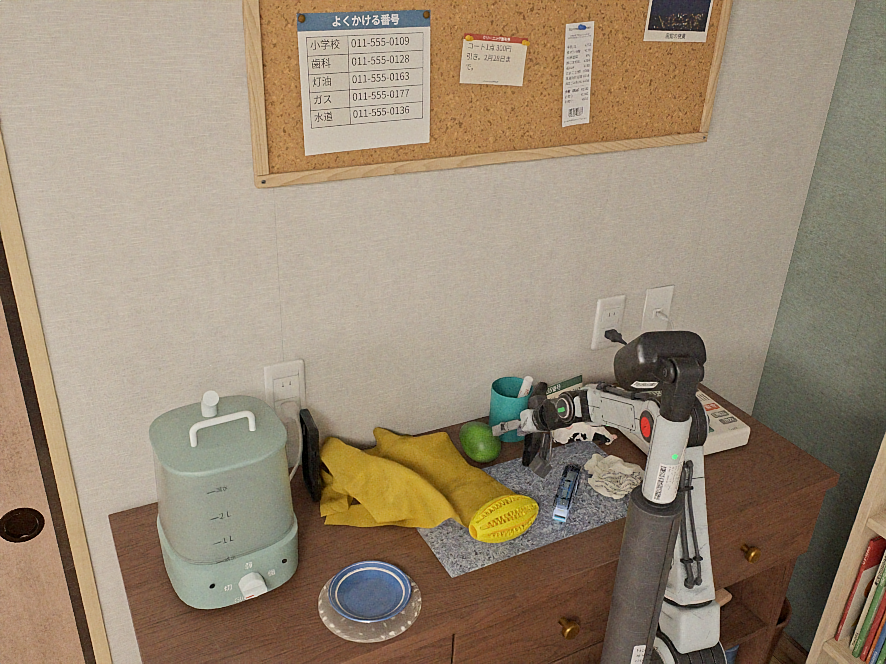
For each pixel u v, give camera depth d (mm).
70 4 1006
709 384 1954
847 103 1697
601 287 1645
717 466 1506
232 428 1107
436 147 1318
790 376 1959
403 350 1477
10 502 1264
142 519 1312
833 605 1589
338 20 1156
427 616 1153
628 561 815
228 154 1177
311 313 1354
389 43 1206
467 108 1315
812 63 1657
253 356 1337
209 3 1080
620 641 858
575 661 1359
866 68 1646
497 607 1183
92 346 1202
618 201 1568
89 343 1198
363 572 1204
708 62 1511
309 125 1200
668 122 1527
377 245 1358
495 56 1296
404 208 1352
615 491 1409
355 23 1169
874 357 1748
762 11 1536
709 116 1562
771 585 1662
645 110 1489
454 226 1414
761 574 1682
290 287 1315
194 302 1248
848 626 1627
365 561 1213
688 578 925
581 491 1422
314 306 1351
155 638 1099
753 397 2064
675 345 753
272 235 1262
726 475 1482
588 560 1268
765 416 2052
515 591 1203
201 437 1087
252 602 1163
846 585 1567
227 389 1340
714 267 1782
